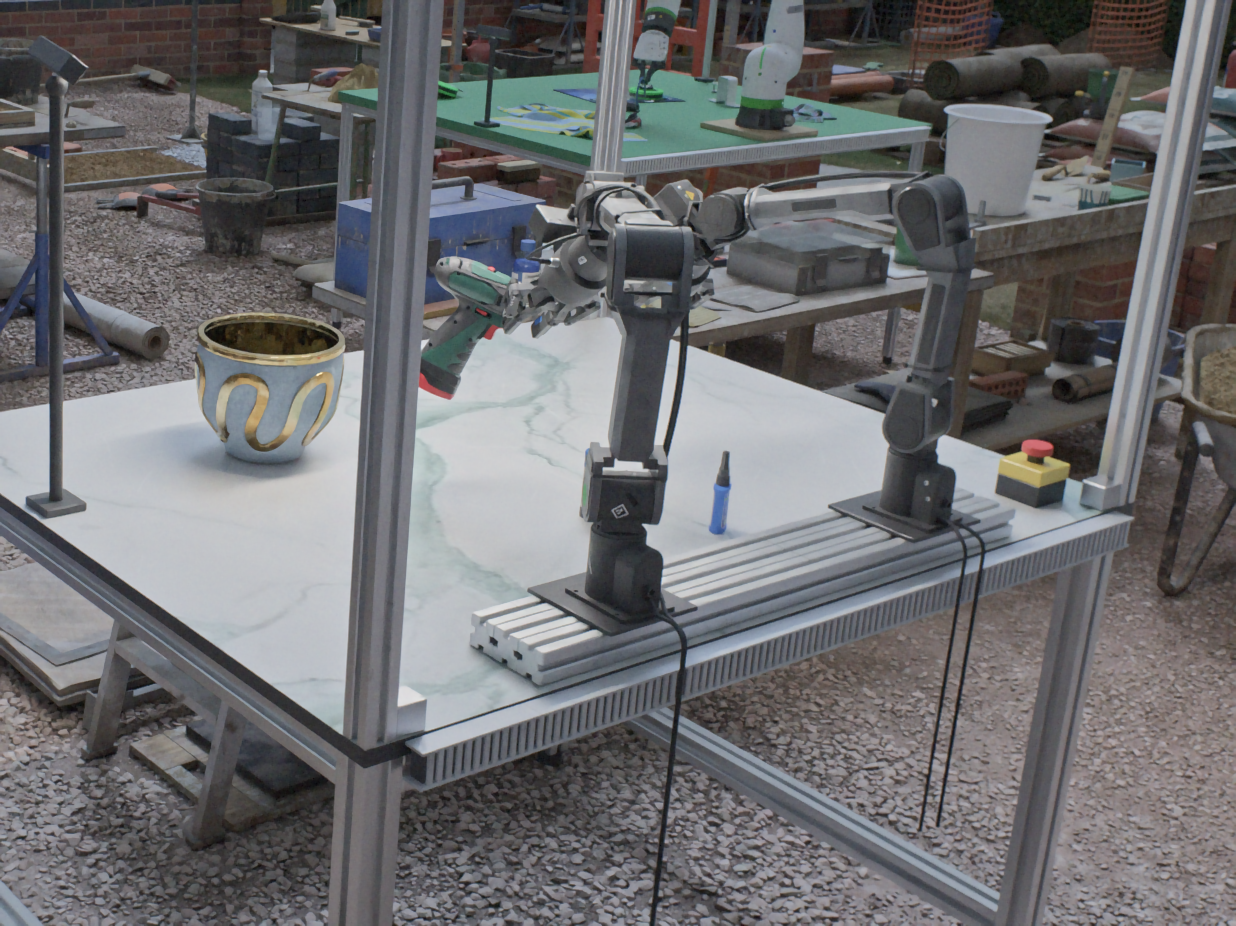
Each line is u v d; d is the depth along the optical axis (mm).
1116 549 2564
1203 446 3998
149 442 2680
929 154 10094
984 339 6811
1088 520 2552
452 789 3580
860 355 6543
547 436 2780
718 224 2469
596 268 2297
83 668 3814
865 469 2702
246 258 7501
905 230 2292
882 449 2790
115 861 3293
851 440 2823
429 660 2047
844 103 12098
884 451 2781
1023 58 10461
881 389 5044
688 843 3435
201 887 3219
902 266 4456
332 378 2568
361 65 7534
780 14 5920
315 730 1918
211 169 8270
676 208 2520
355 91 6344
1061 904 3286
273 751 3601
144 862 3296
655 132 5817
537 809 3521
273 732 2006
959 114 4989
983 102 9998
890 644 4285
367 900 1926
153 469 2576
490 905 3216
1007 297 7436
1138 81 13752
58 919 3117
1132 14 13919
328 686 1977
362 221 3947
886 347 6452
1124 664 4234
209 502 2467
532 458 2685
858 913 3238
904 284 4302
